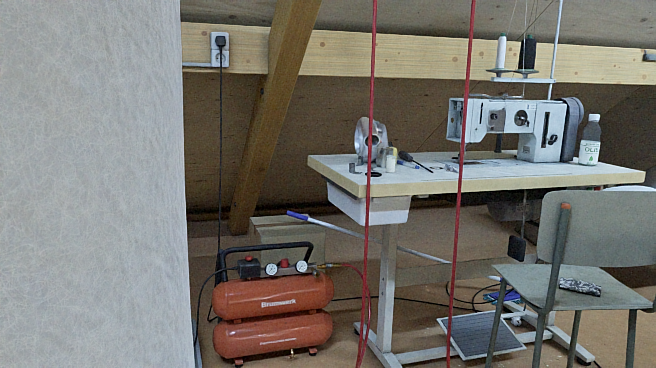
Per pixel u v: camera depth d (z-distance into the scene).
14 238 0.213
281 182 3.621
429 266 1.987
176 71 0.350
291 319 1.960
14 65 0.204
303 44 1.833
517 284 1.643
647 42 2.688
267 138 2.379
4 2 0.198
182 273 0.373
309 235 2.467
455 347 1.959
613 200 1.378
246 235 3.468
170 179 0.339
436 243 3.415
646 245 1.425
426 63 2.278
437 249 3.296
